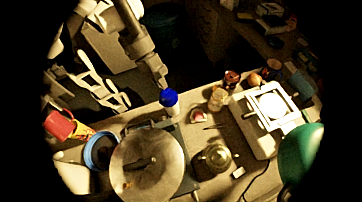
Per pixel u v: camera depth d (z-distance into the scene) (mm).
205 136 538
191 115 563
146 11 1483
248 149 494
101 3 419
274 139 411
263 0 1116
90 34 1331
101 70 2110
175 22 1347
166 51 1708
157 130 380
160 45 1627
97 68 2150
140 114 617
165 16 1364
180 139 522
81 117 1689
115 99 1217
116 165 335
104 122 614
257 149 431
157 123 485
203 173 470
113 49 1604
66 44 584
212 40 1484
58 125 376
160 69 373
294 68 665
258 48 783
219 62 1775
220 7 1061
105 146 544
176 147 351
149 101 1707
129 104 1366
